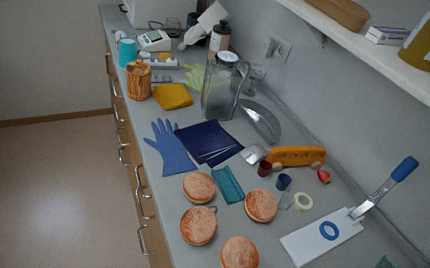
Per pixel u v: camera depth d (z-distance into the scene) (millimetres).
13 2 1434
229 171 793
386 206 773
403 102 688
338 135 897
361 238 726
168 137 864
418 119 660
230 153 864
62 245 1379
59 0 1503
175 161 796
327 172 844
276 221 717
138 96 962
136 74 901
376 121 766
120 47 1069
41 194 1562
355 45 554
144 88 952
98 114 2136
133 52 1087
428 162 654
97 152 1874
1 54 1572
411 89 464
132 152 1247
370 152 798
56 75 1794
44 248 1352
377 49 564
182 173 774
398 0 661
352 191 844
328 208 782
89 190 1647
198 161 815
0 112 1802
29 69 1691
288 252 647
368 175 815
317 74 940
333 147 924
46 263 1305
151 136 860
